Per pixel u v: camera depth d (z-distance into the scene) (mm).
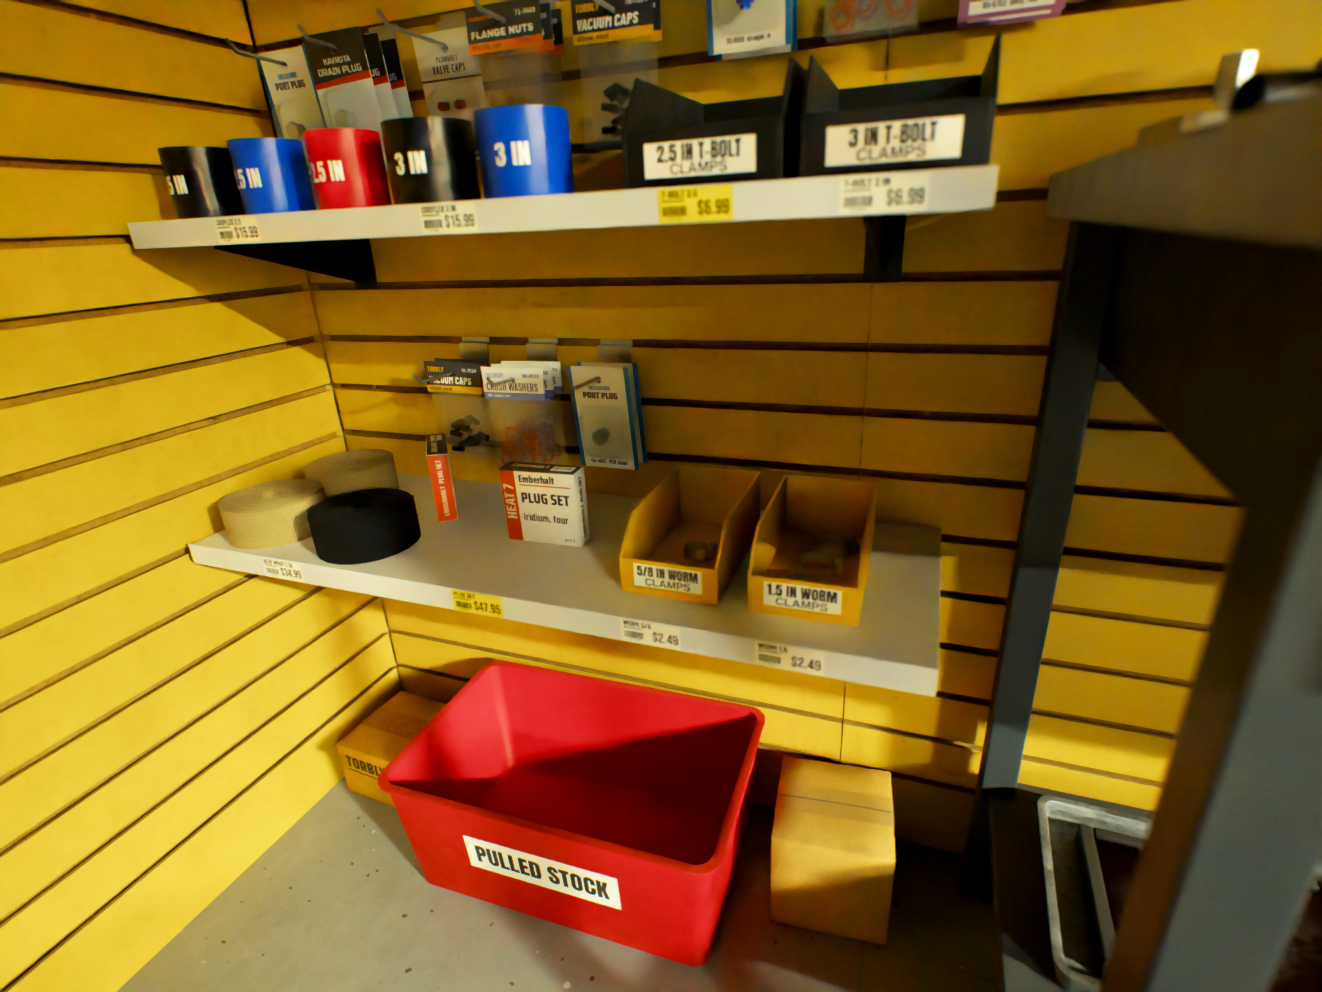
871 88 668
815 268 774
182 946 922
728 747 1043
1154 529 750
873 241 607
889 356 781
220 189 780
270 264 974
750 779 1000
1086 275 633
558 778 1168
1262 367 333
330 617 1137
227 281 918
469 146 671
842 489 787
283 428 1019
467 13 729
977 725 914
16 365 714
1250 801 249
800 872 868
